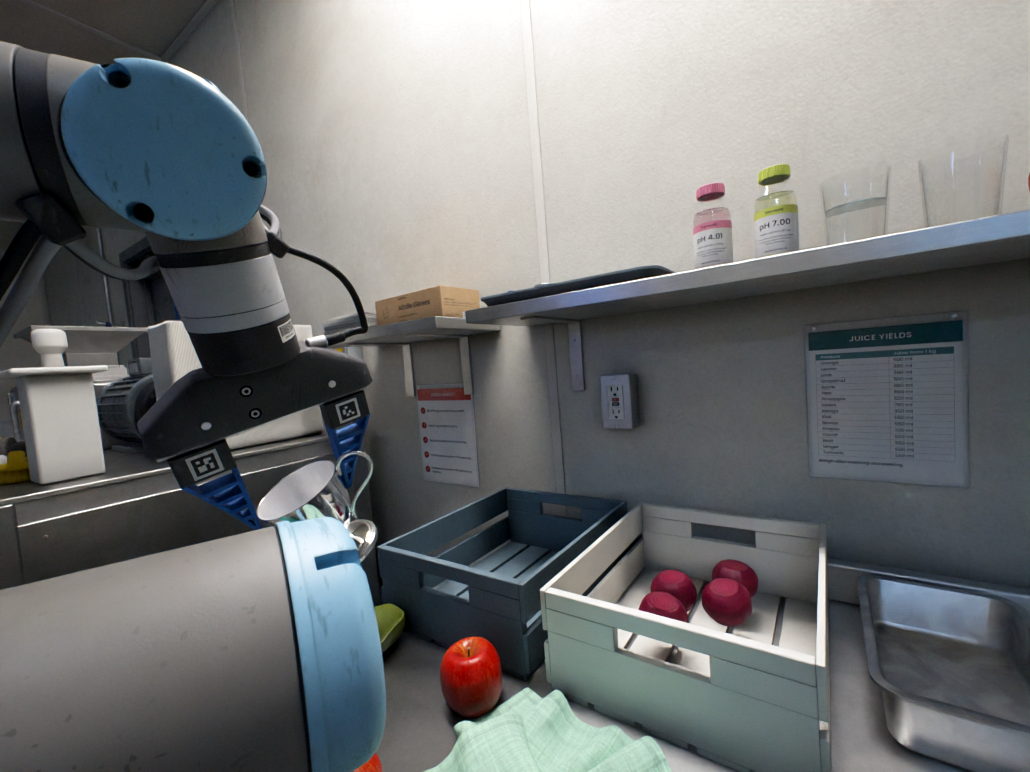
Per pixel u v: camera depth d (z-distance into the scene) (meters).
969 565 0.649
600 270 0.923
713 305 0.807
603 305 0.735
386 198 1.265
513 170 1.019
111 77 0.168
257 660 0.105
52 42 1.825
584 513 0.899
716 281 0.599
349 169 1.344
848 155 0.682
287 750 0.104
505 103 1.015
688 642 0.448
